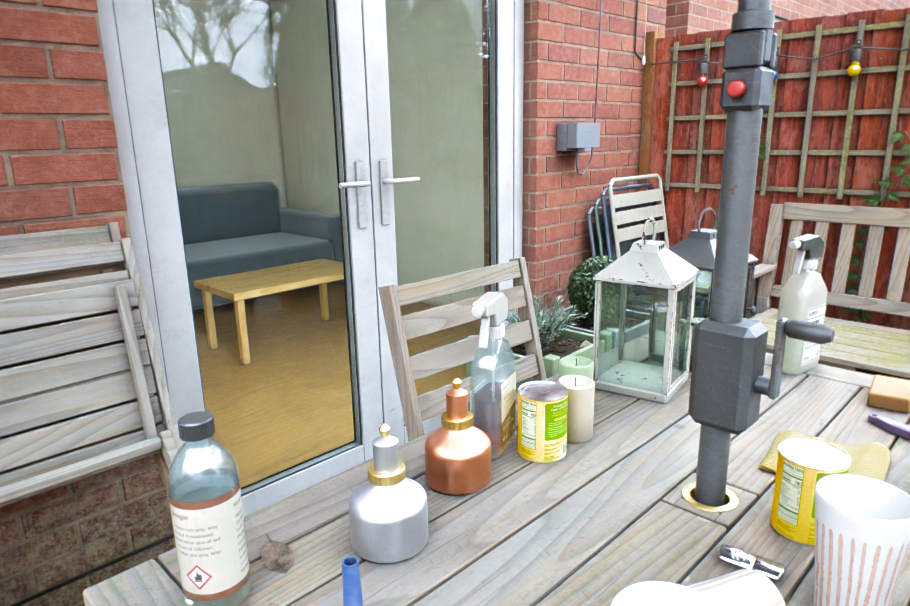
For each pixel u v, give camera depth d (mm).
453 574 731
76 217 1495
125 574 735
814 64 2627
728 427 799
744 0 704
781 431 1043
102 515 1647
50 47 1405
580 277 2630
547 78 2630
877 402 1128
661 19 3186
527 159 2699
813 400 1168
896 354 2235
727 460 840
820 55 2625
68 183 1472
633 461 965
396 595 693
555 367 2179
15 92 1370
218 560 649
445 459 866
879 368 2128
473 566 738
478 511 845
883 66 2475
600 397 1201
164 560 758
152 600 693
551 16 2584
